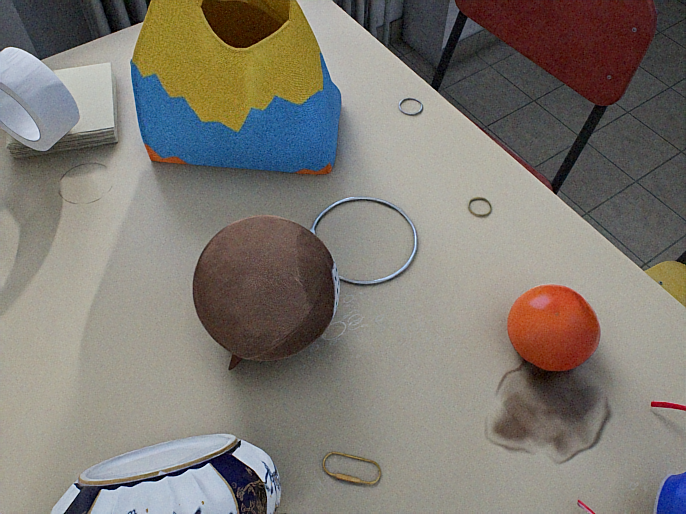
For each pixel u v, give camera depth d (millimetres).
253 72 661
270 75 669
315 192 751
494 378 619
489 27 1124
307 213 733
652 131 1874
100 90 809
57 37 1418
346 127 812
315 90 699
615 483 564
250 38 768
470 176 768
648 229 1668
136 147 788
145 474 419
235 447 473
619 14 928
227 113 693
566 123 1889
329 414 597
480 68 2026
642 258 1615
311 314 550
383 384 615
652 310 665
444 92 1960
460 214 734
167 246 704
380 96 846
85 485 434
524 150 1825
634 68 947
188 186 753
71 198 741
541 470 570
